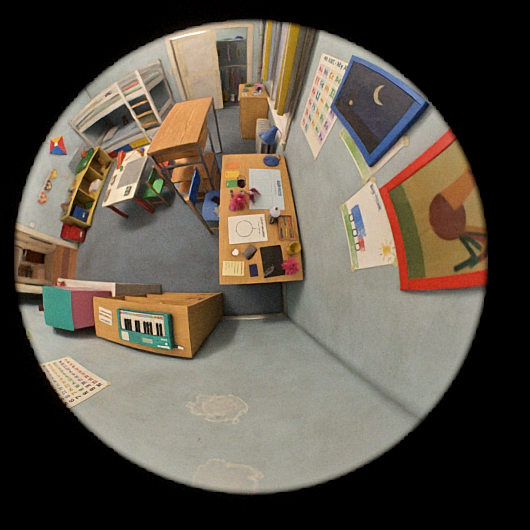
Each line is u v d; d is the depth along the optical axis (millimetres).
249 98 1315
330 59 200
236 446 162
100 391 201
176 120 955
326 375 424
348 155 412
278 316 1474
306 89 507
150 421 186
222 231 1028
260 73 1472
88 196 1597
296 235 1036
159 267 1680
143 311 613
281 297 1656
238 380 464
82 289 641
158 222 1787
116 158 2067
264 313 1619
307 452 122
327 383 375
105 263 1659
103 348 490
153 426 171
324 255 717
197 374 489
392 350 251
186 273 1678
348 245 511
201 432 197
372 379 288
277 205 1073
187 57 891
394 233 272
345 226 518
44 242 1242
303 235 1000
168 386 374
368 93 177
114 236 1739
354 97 238
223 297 1641
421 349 157
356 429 140
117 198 1296
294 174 1041
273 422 243
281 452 136
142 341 560
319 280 780
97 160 1754
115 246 1712
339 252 578
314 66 322
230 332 1071
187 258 1710
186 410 273
